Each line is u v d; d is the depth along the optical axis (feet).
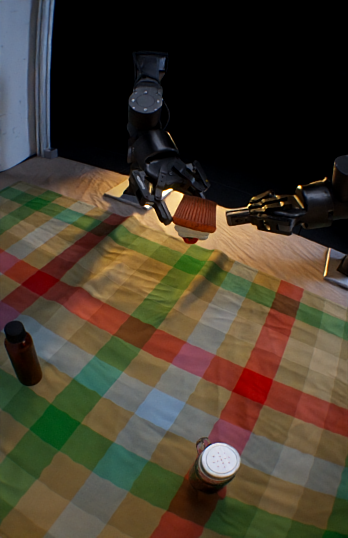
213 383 1.873
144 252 2.719
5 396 1.625
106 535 1.161
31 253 2.557
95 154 10.136
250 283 2.577
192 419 1.686
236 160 11.033
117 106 15.385
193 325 2.195
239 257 2.819
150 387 1.812
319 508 1.303
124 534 1.177
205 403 1.768
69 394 1.708
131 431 1.595
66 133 11.613
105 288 2.355
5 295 2.186
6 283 2.274
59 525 1.160
